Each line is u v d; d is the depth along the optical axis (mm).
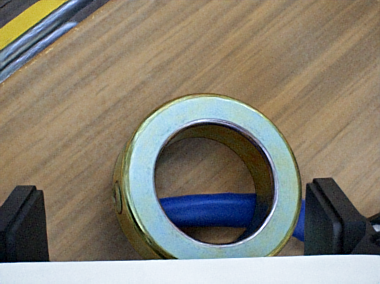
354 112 276
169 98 252
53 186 239
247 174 261
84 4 334
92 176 243
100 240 243
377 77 280
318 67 271
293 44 268
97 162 244
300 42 269
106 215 244
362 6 279
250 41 263
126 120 247
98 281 112
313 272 115
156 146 228
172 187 252
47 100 239
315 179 189
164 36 252
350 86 276
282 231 232
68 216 240
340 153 273
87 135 243
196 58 256
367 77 278
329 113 272
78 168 242
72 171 241
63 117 240
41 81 238
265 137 240
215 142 257
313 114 270
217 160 257
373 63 279
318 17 272
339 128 274
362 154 277
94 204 243
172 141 242
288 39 268
